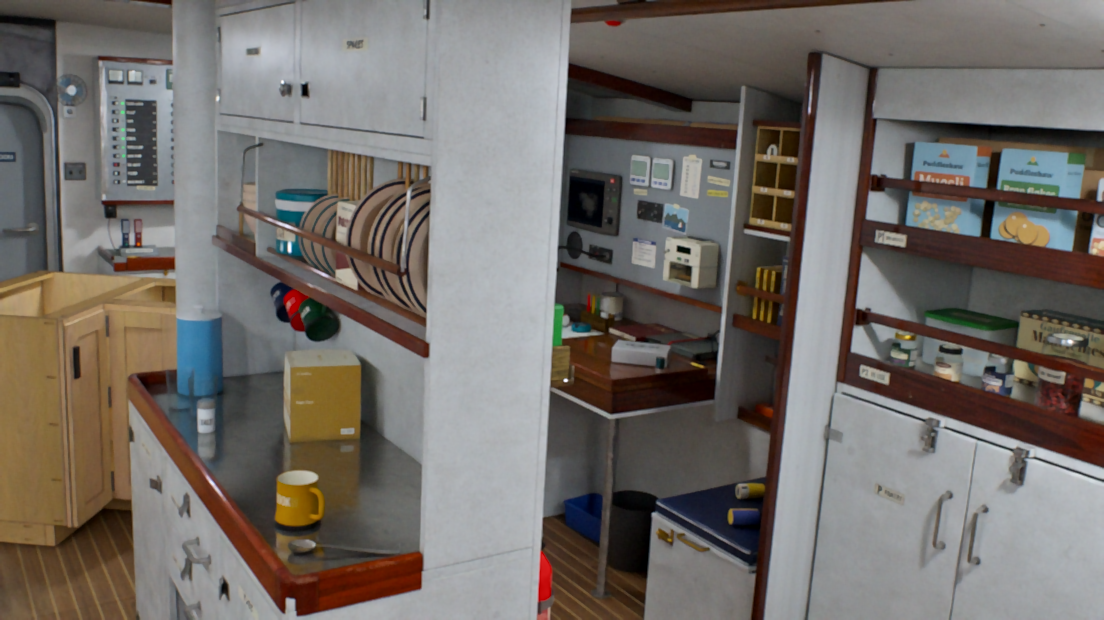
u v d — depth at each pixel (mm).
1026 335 2748
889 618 2744
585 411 4319
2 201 4921
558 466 4296
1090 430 2251
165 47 5102
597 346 4023
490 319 1770
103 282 4469
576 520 4165
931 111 2562
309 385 2404
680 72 3496
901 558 2699
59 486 3705
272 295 2923
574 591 3656
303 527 1930
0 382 3638
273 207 2524
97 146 4959
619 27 2765
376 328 1877
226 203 2844
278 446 2387
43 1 3780
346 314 2002
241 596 1908
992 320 2855
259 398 2755
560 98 1761
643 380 3510
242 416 2593
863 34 2297
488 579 1877
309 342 2926
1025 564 2389
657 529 3336
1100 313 2765
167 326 3868
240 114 2585
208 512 2090
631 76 3841
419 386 2306
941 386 2582
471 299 1741
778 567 2911
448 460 1778
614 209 4163
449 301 1718
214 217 2886
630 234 4118
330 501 2080
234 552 1932
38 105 4839
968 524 2517
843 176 2743
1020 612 2406
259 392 2810
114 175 4926
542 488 1905
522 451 1862
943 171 2685
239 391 2809
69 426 3661
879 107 2699
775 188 3606
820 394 2864
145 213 5206
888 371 2722
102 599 3391
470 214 1708
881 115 2695
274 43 2322
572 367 1942
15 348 3610
